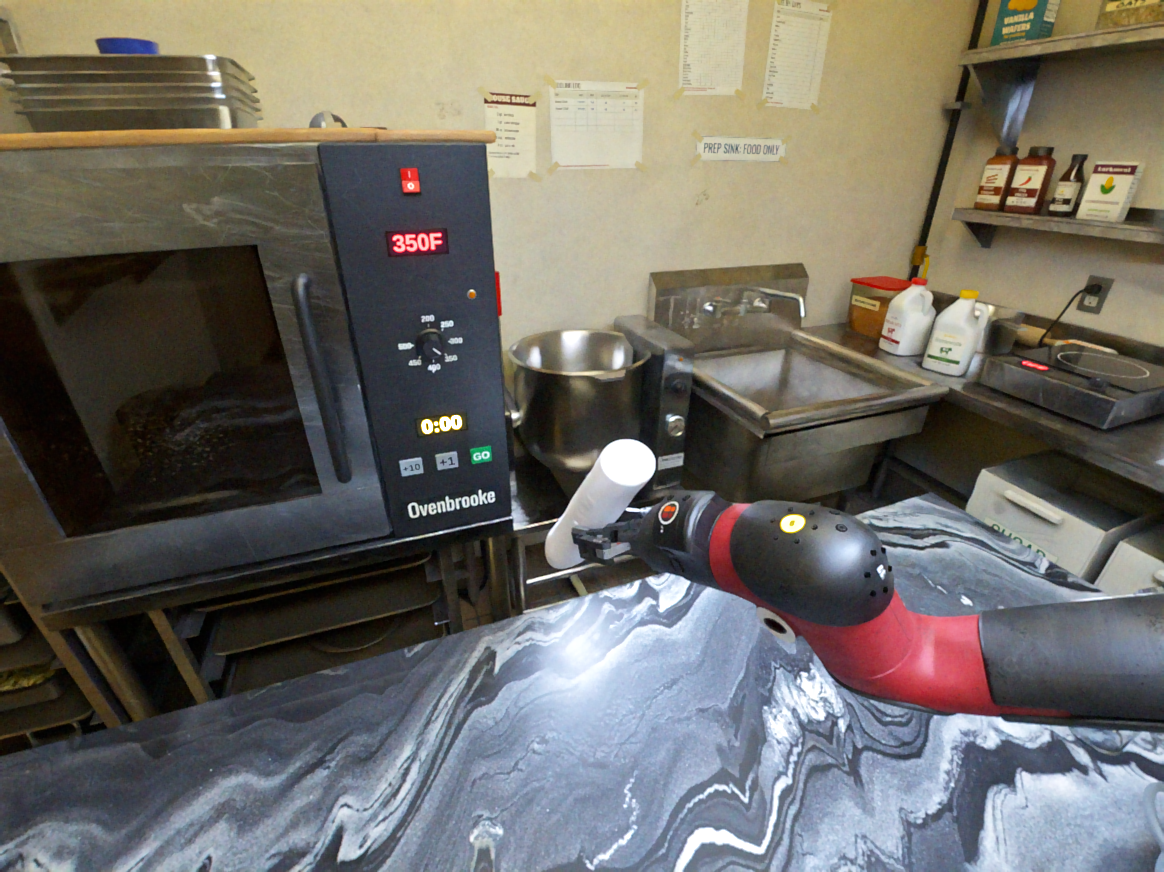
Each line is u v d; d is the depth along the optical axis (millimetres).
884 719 732
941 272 2097
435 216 732
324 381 711
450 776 667
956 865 569
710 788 653
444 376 838
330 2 1123
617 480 565
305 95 1182
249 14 1084
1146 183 1457
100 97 748
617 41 1356
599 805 636
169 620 893
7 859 564
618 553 550
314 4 1115
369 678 797
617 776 667
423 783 658
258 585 883
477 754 693
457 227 748
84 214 587
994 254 1895
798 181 1723
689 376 1441
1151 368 1310
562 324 1655
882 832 602
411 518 930
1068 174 1528
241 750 692
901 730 717
